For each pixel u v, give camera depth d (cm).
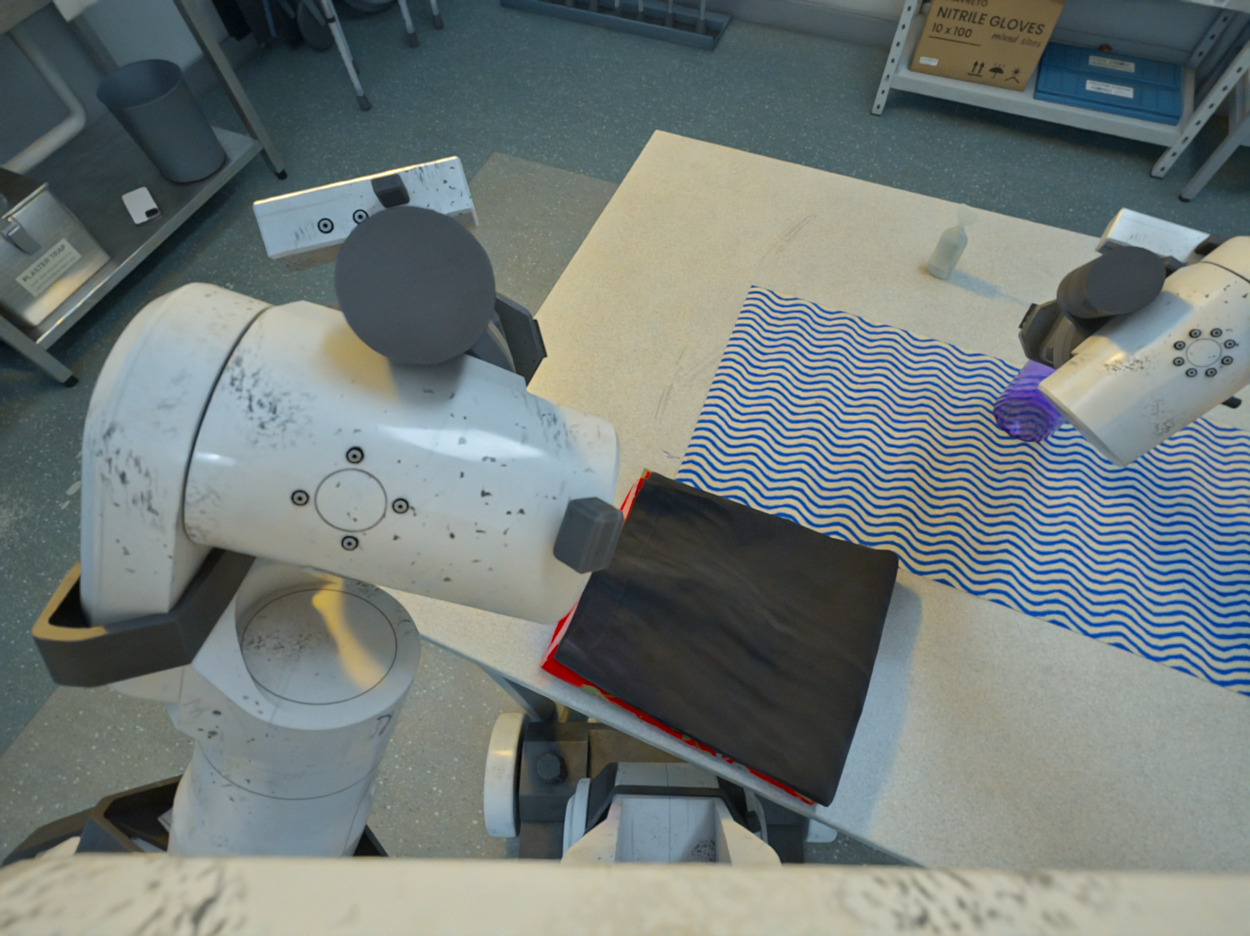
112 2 203.4
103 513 15.0
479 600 17.8
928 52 204.2
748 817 62.9
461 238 14.4
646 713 54.3
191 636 17.4
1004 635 58.0
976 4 189.6
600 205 204.0
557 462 17.2
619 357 74.2
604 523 15.6
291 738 19.8
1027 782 52.3
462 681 135.1
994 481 65.3
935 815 51.4
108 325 185.1
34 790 127.2
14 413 171.0
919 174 207.2
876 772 53.0
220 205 208.6
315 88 238.3
